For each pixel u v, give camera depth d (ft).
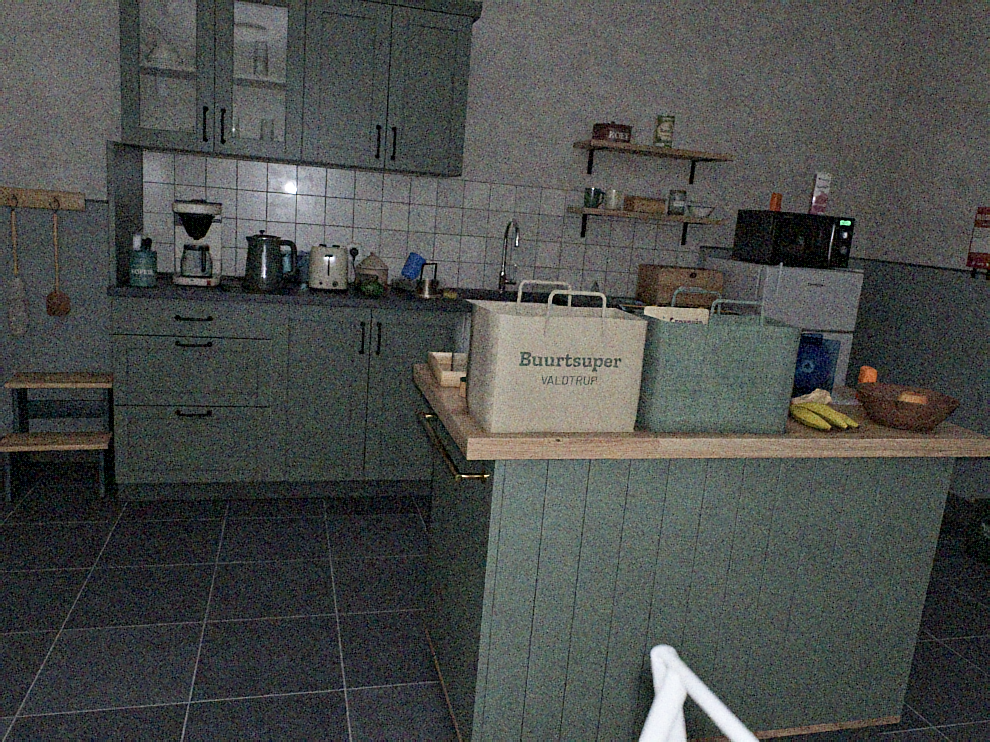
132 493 10.631
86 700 6.541
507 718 5.638
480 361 5.259
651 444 5.299
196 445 10.521
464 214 12.631
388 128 10.993
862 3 13.647
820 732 6.593
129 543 9.412
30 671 6.857
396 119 10.995
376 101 10.874
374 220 12.286
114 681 6.817
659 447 5.320
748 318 6.107
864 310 14.726
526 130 12.621
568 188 13.012
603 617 5.661
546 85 12.546
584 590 5.569
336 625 7.998
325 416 10.888
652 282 12.862
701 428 5.553
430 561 7.295
